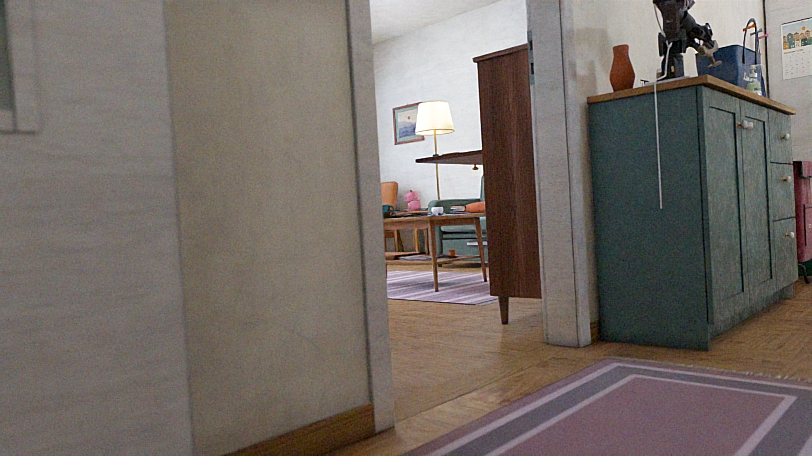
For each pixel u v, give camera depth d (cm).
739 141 217.6
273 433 118.9
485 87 255.9
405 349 221.3
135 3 81.0
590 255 217.3
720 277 199.1
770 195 247.4
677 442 120.6
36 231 73.3
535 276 244.5
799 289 304.8
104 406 77.6
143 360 80.6
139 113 81.0
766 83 407.5
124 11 80.1
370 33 139.1
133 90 80.6
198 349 108.1
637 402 146.0
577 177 208.6
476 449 123.1
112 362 78.3
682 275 197.0
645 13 260.5
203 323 109.0
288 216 123.0
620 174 209.2
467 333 243.7
